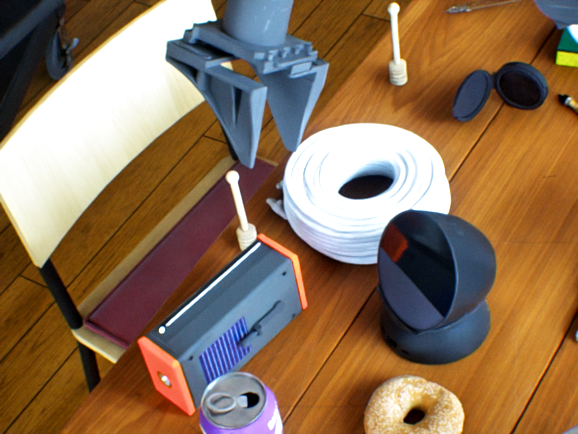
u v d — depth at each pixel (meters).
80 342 1.580
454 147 1.275
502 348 1.080
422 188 1.160
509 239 1.171
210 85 1.001
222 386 0.951
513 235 1.174
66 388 2.068
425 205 1.149
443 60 1.380
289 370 1.099
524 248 1.160
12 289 2.255
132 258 1.636
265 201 1.261
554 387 1.043
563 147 1.250
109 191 2.407
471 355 1.080
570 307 1.101
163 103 1.583
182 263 1.594
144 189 2.395
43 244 1.450
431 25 1.429
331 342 1.115
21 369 2.113
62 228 1.482
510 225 1.184
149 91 1.557
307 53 1.012
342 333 1.121
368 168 1.233
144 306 1.549
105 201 2.388
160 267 1.596
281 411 1.069
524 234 1.173
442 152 1.272
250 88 0.955
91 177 1.515
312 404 1.069
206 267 1.207
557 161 1.236
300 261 1.193
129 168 2.447
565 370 1.053
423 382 1.042
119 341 1.516
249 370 1.106
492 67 1.358
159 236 1.658
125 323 1.535
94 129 1.500
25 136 1.396
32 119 1.402
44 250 1.453
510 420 1.026
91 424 1.091
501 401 1.041
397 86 1.359
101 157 1.523
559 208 1.190
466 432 1.024
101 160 1.524
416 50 1.400
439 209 1.174
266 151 2.420
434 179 1.167
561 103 1.298
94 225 2.344
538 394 1.040
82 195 1.507
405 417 1.044
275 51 0.984
